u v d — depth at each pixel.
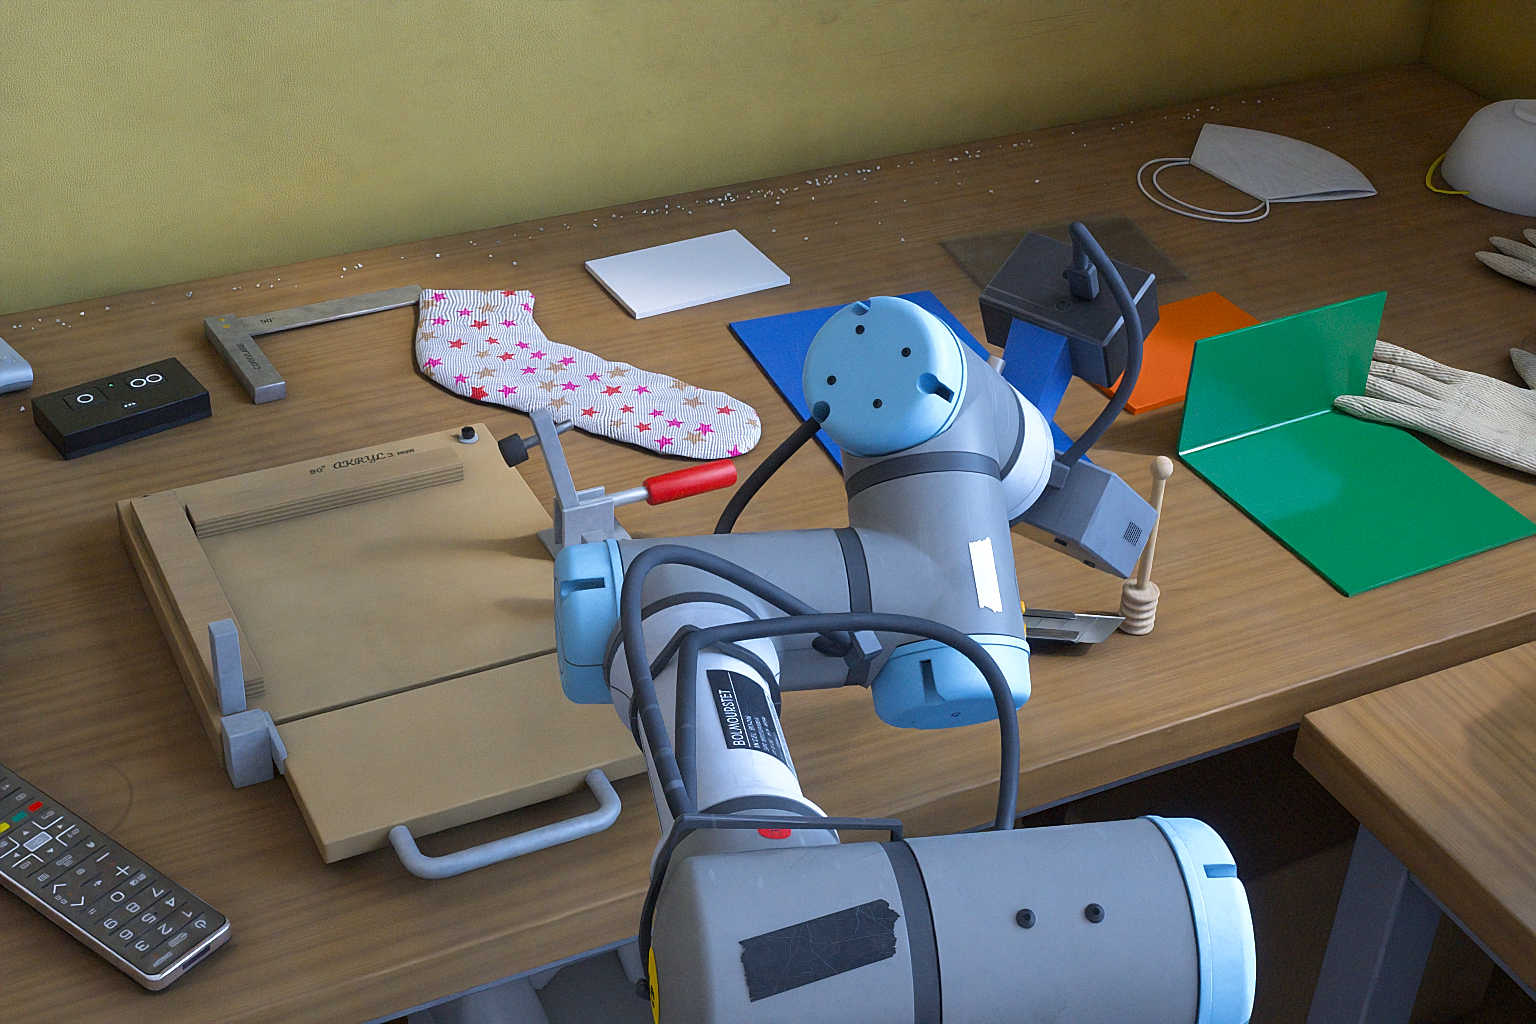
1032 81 1.753
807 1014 0.626
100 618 1.181
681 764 0.681
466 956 0.999
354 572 1.185
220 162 1.476
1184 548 1.280
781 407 1.389
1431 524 1.306
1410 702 1.171
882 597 0.829
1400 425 1.392
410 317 1.462
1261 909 1.632
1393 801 1.106
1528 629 1.251
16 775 1.049
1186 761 1.225
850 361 0.854
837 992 0.627
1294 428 1.389
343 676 1.112
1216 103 1.812
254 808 1.064
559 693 1.108
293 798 1.071
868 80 1.680
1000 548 0.850
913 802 1.088
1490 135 1.668
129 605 1.191
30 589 1.199
